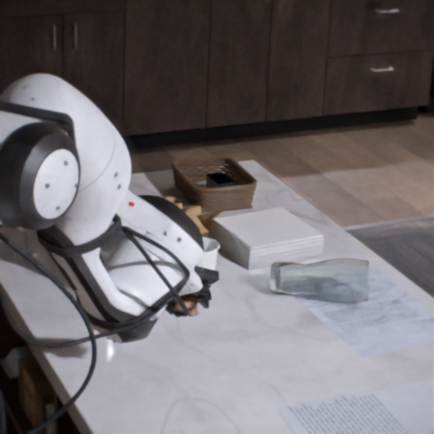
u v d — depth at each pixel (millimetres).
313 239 2373
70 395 1880
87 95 5209
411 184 5217
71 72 5139
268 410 1861
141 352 2015
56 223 1332
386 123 5994
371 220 4824
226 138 5673
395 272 2345
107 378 1932
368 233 4701
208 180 2635
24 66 5044
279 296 2230
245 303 2199
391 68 5760
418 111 6202
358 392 1920
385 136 5806
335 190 5116
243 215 2462
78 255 1350
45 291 2212
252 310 2174
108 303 1437
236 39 5396
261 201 2662
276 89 5575
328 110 5733
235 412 1852
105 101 5253
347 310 2187
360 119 5936
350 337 2091
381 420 1845
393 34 5719
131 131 5359
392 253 4533
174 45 5285
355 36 5639
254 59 5470
